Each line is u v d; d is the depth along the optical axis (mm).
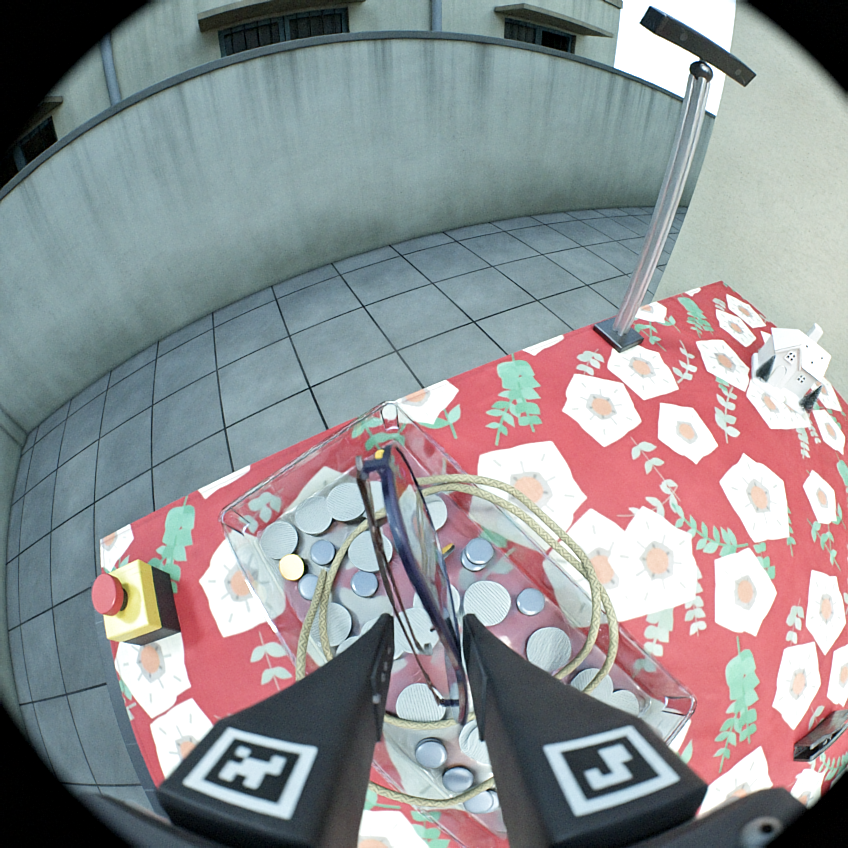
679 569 293
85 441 1361
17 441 1253
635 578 293
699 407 414
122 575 226
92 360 1543
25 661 572
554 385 430
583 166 2516
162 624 226
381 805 176
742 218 570
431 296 1944
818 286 464
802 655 209
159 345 1798
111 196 1008
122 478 1244
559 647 254
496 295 1956
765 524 311
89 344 1464
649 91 1969
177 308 1768
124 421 1442
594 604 224
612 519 329
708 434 388
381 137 1675
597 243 2479
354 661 74
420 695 232
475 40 1289
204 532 314
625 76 1771
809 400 388
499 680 66
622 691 225
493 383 431
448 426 394
